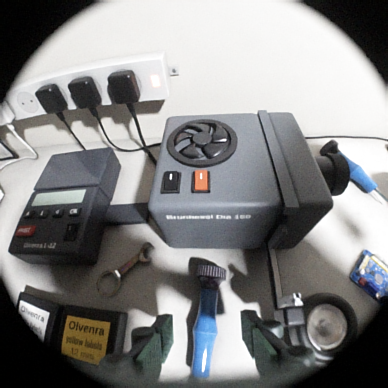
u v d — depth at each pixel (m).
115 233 0.248
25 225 0.211
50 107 0.248
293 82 0.268
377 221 0.228
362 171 0.252
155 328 0.119
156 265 0.220
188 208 0.145
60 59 0.241
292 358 0.070
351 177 0.264
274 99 0.293
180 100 0.302
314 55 0.233
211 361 0.161
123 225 0.254
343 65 0.237
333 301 0.146
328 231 0.228
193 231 0.175
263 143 0.178
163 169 0.166
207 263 0.218
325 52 0.227
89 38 0.222
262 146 0.175
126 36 0.224
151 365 0.088
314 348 0.126
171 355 0.166
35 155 0.340
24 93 0.244
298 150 0.169
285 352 0.076
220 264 0.216
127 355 0.081
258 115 0.209
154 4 0.194
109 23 0.209
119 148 0.329
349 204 0.248
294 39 0.220
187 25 0.215
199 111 0.317
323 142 0.324
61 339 0.155
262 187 0.147
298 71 0.254
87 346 0.153
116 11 0.197
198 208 0.144
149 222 0.254
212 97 0.296
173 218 0.155
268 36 0.220
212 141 0.179
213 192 0.148
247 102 0.301
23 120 0.325
